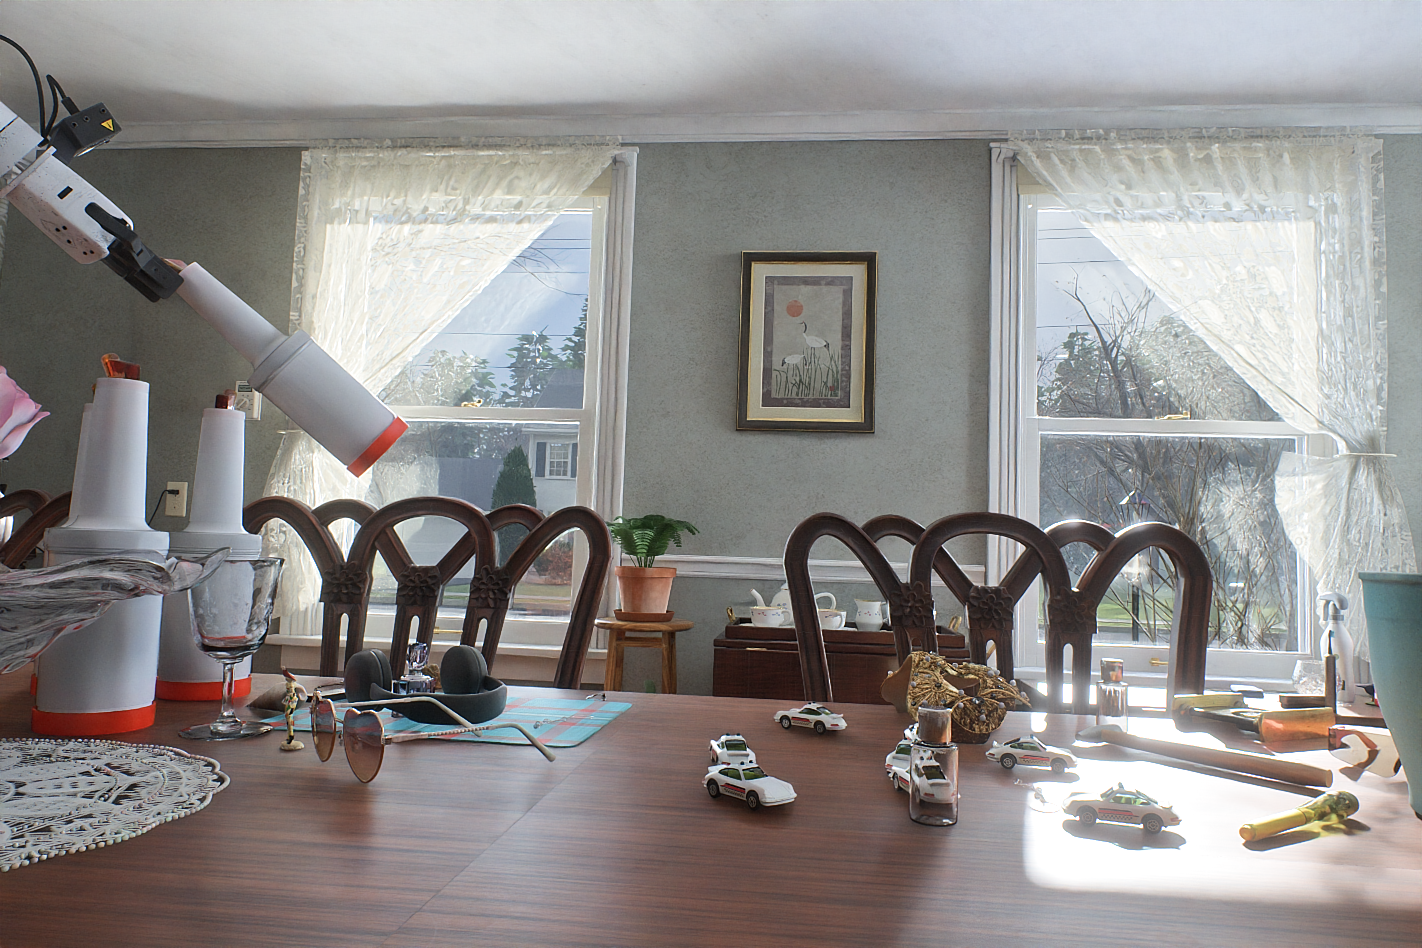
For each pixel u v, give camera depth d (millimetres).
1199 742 934
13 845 509
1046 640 1227
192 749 757
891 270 3008
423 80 2892
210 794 620
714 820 608
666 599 2679
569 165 3028
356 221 3081
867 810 644
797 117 3033
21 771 665
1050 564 1254
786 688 2425
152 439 3222
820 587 2950
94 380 3263
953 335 2971
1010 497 2898
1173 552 1227
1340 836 620
